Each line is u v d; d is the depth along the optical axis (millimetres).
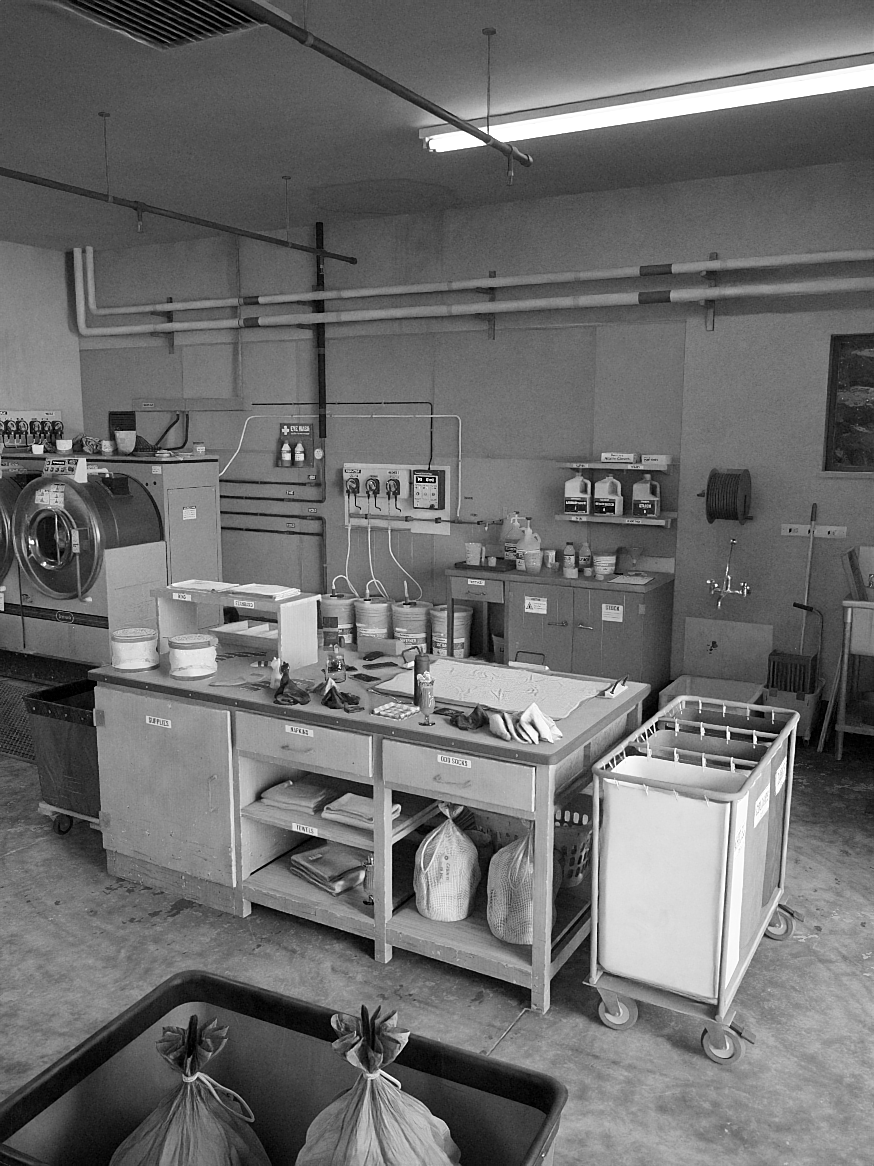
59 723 4136
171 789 3731
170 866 3794
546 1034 2969
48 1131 1722
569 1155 2478
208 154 5435
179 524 7095
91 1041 1811
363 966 3338
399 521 7336
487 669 3874
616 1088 2729
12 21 3644
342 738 3291
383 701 3453
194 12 3507
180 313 8125
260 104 4581
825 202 5615
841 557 5347
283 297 7342
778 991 3199
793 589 6002
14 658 7141
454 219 6778
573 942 3283
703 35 3752
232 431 8019
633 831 2827
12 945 3464
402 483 7181
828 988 3217
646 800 2793
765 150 5317
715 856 2718
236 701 3481
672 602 6370
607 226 6257
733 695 6228
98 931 3562
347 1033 1528
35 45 3875
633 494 6194
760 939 3194
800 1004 3128
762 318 5871
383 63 4055
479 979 3262
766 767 3088
